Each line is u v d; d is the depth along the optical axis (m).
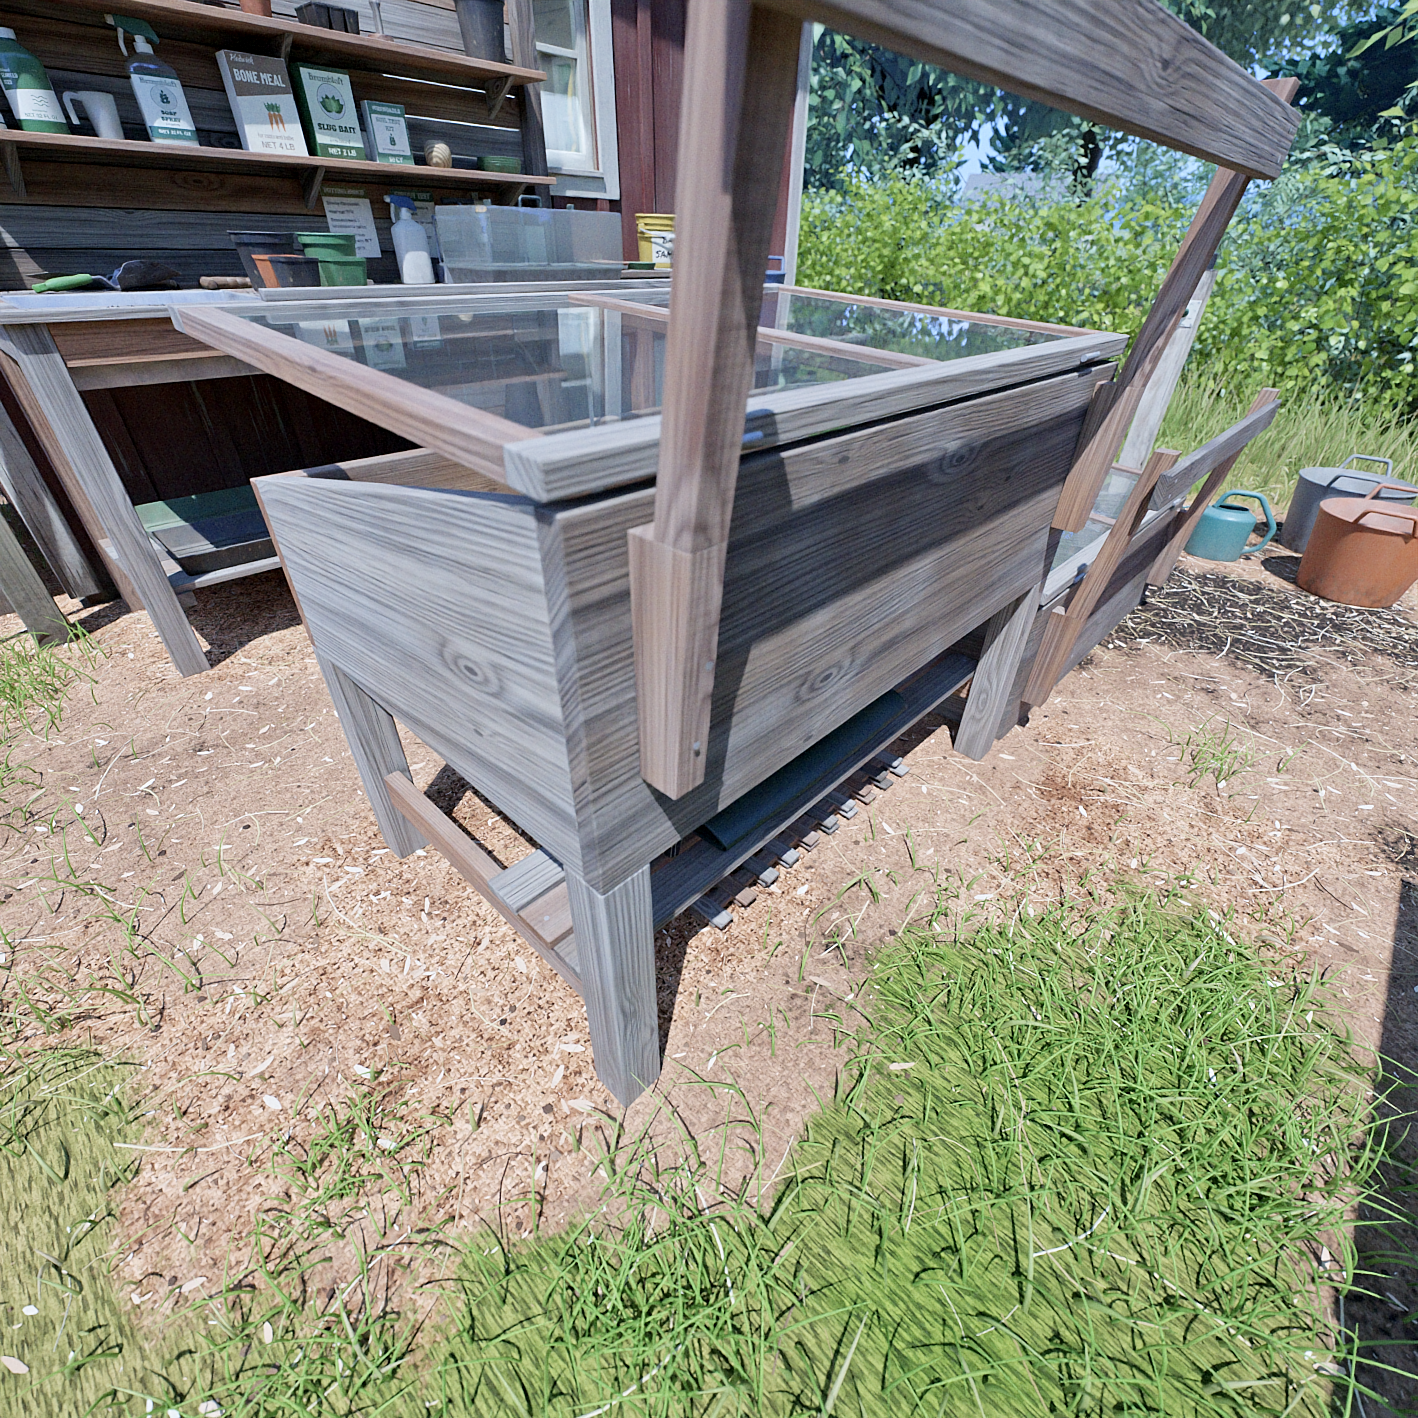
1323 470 2.911
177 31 1.790
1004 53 0.407
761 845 1.119
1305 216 4.425
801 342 0.921
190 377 1.666
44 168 1.725
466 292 1.090
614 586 0.537
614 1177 0.879
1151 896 1.237
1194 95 0.632
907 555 0.896
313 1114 0.964
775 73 0.331
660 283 1.343
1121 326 5.184
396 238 2.248
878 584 0.870
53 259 1.798
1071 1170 0.922
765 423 0.586
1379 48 7.980
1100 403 1.154
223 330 0.751
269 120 1.896
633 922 0.774
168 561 1.945
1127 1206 0.831
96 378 1.548
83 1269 0.816
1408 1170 0.921
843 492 0.721
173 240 1.946
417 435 0.542
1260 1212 0.851
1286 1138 0.944
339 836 1.405
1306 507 2.787
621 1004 0.835
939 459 0.850
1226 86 0.679
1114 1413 0.735
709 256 0.372
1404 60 8.111
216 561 1.885
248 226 2.050
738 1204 0.815
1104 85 0.506
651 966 0.852
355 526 0.751
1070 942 1.223
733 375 0.419
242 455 2.342
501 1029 1.074
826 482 0.690
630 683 0.599
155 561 1.728
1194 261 1.000
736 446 0.457
